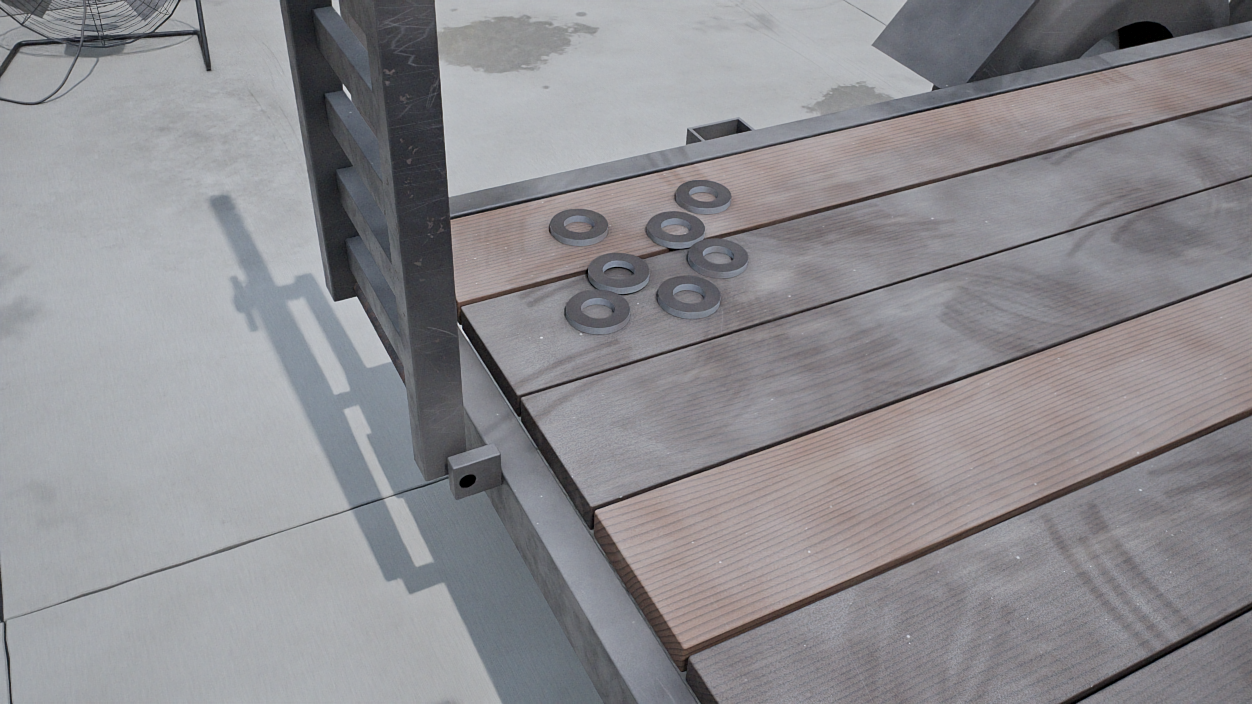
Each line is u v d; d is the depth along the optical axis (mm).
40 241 2282
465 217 1500
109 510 1713
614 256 1423
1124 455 1181
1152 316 1385
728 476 1131
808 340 1319
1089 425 1217
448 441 1153
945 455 1169
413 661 1520
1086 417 1227
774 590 1018
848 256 1469
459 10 3341
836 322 1350
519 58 3087
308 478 1784
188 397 1925
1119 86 1923
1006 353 1315
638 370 1262
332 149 1288
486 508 1749
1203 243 1529
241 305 2139
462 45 3141
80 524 1688
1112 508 1122
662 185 1590
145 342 2038
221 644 1529
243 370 1988
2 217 2347
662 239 1459
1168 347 1335
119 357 2002
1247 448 1202
